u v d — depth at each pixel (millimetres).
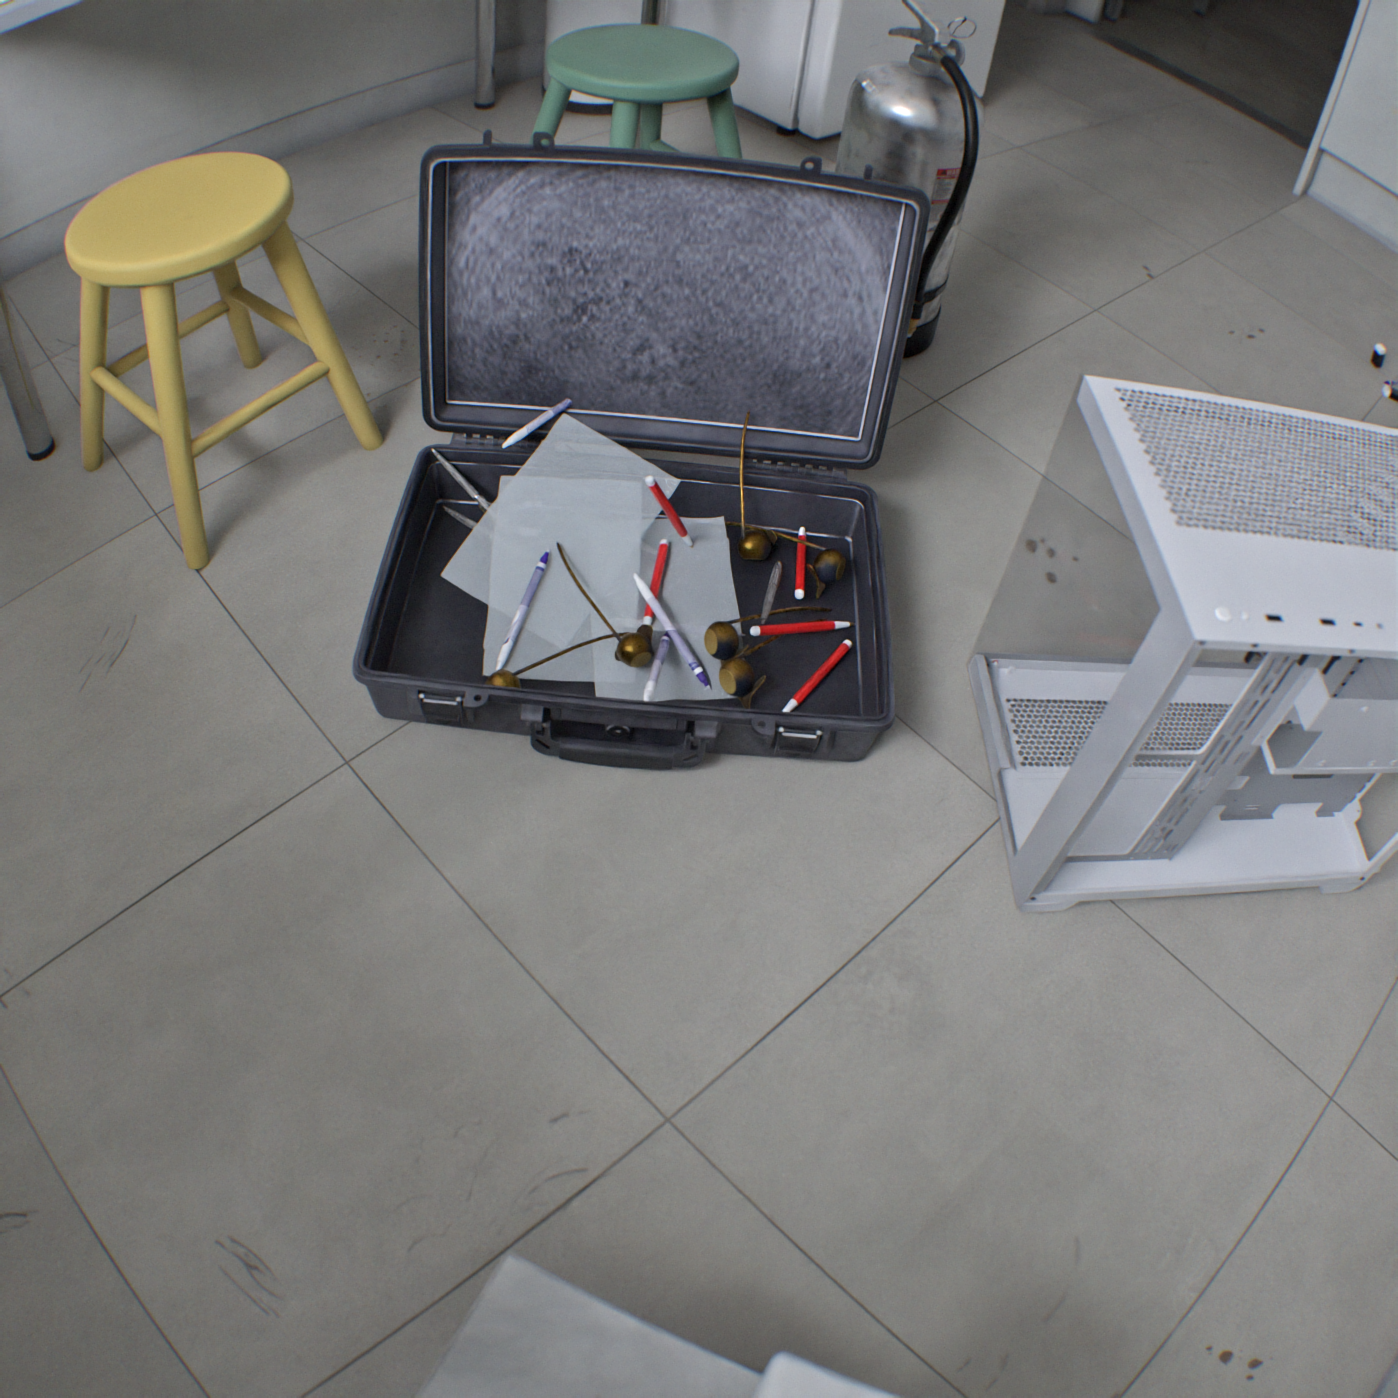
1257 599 724
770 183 1052
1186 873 1028
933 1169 859
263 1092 845
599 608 1183
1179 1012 960
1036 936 1001
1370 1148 872
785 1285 792
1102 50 2673
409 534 1159
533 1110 866
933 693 1166
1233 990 976
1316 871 1040
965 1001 957
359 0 1680
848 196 1057
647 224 1086
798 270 1115
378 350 1445
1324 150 2136
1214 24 3218
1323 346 1751
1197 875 1028
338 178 1755
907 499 1346
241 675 1100
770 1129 873
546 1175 833
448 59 1914
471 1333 620
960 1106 895
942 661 1194
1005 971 977
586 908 984
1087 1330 772
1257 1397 724
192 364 1408
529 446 1223
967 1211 837
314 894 963
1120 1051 933
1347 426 883
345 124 1851
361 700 1096
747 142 1934
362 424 1286
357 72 1794
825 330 1161
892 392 1169
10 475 1255
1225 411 863
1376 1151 870
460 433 1221
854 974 966
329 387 1390
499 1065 887
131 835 974
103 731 1040
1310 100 2820
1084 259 1796
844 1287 793
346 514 1250
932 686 1172
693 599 1203
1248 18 3443
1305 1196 844
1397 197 2054
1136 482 785
